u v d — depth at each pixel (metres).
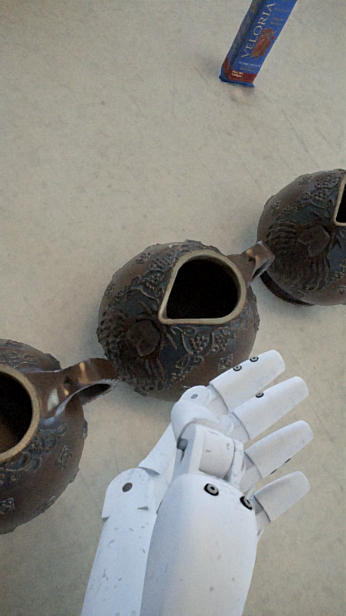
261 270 0.387
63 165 0.445
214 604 0.104
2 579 0.318
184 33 0.553
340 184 0.379
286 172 0.519
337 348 0.456
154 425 0.383
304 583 0.371
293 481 0.226
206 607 0.103
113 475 0.361
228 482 0.129
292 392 0.217
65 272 0.408
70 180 0.441
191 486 0.118
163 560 0.111
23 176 0.430
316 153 0.542
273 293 0.456
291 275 0.405
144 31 0.536
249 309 0.327
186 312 0.413
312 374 0.439
